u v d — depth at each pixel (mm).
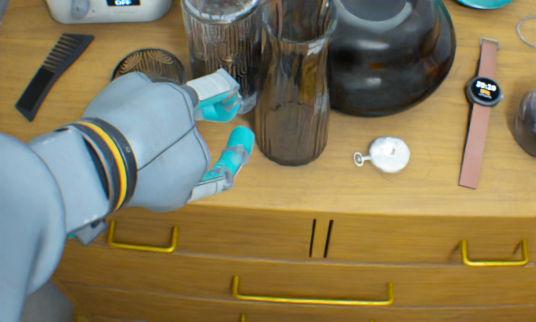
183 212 712
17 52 742
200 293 958
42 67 735
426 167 727
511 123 777
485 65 807
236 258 833
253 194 681
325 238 781
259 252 809
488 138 760
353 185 703
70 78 732
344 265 850
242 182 687
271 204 677
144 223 740
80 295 1008
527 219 713
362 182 707
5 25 764
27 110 696
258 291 942
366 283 911
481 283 928
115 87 400
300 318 1064
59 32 769
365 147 733
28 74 726
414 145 742
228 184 478
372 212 688
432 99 783
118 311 1074
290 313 1039
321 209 682
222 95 449
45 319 1167
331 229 753
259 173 696
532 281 934
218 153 703
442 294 964
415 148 740
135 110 378
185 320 1097
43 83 721
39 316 1134
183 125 397
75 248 820
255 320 1079
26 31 763
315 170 708
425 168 727
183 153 394
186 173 395
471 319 1094
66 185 317
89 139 341
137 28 788
